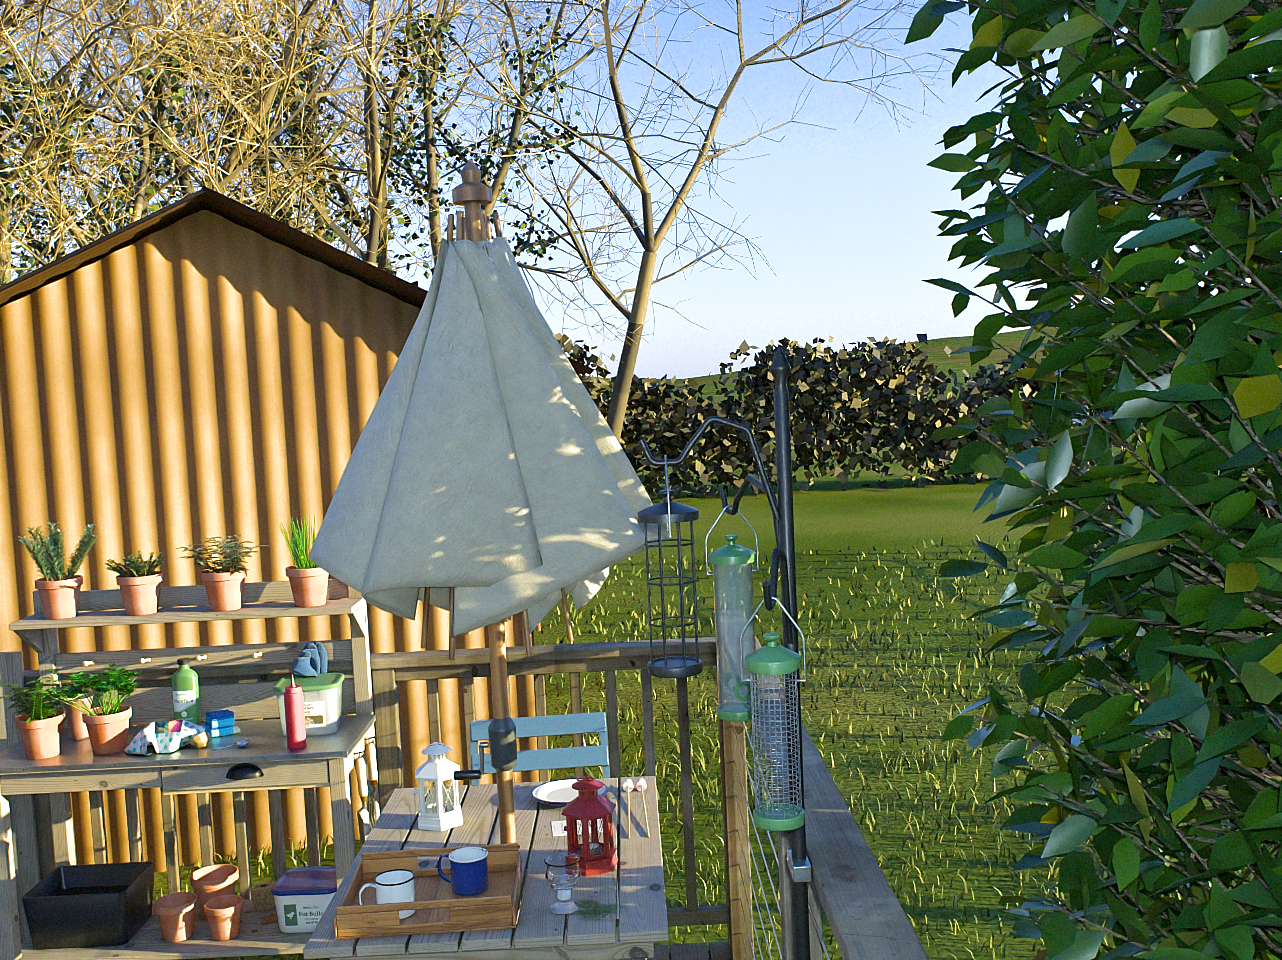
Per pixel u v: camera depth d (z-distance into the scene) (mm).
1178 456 1688
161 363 4963
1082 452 2668
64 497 4871
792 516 1813
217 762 3468
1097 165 2226
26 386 4820
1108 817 1735
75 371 4880
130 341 4932
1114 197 2279
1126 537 1897
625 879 2750
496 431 2761
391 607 2812
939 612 9807
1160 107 1898
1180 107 1679
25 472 4820
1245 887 1612
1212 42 1804
